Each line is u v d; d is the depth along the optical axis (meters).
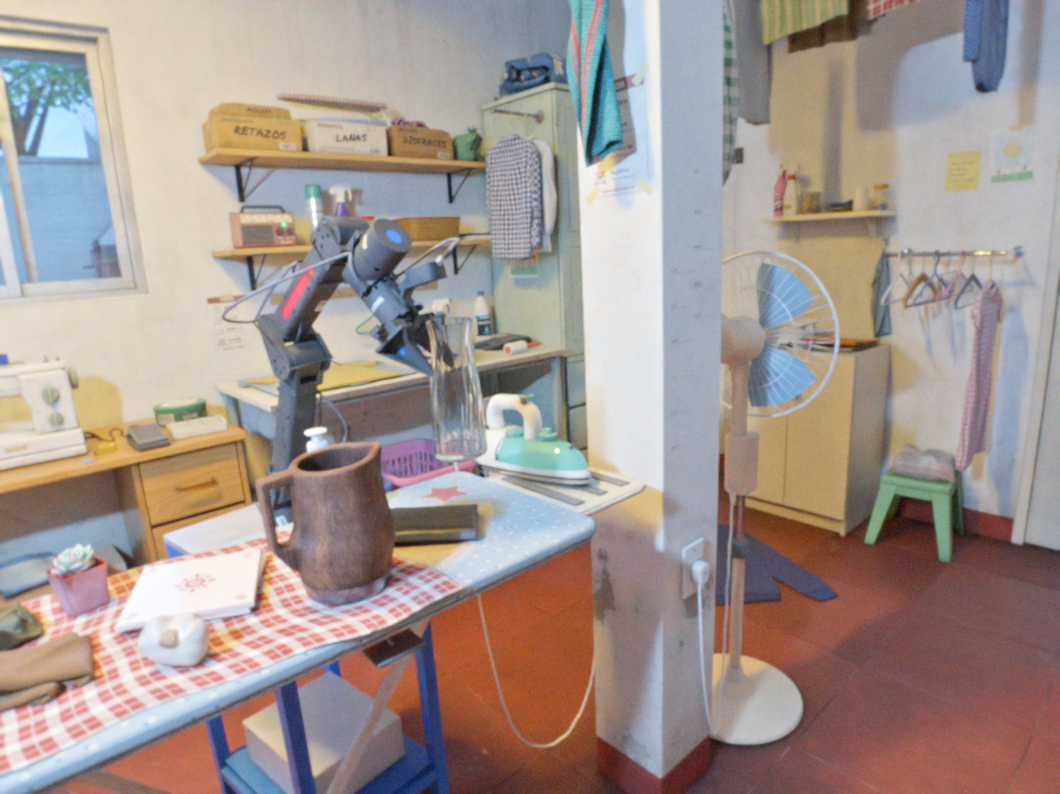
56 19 1.952
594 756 1.627
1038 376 2.433
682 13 1.089
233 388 2.339
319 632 0.724
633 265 1.193
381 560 0.788
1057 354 2.387
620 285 1.226
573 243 2.926
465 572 0.852
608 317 1.264
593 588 1.454
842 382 2.624
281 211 2.415
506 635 2.179
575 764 1.604
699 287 1.234
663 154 1.106
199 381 2.415
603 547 1.403
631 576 1.355
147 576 0.828
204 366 2.420
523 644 2.123
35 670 0.629
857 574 2.442
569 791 1.522
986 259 2.486
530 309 3.108
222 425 2.072
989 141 2.398
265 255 2.342
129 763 1.652
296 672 0.679
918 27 2.493
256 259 2.494
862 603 2.244
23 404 2.049
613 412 1.303
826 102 2.821
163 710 0.602
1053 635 1.979
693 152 1.163
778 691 1.778
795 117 2.938
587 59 1.075
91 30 2.047
